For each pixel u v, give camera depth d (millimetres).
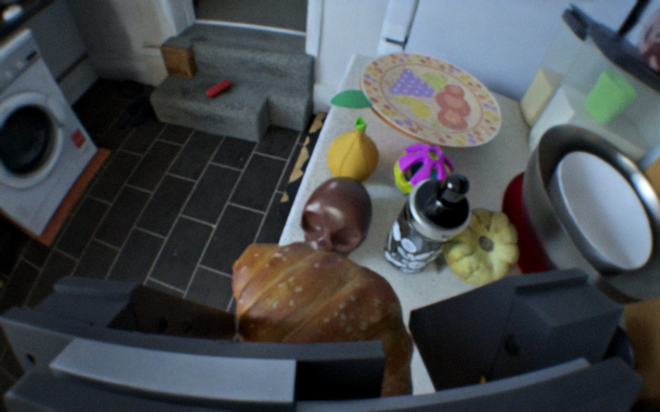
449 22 576
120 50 1690
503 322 67
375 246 393
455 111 495
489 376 70
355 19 1276
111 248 1262
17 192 1016
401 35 636
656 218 331
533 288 63
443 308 106
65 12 1410
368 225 349
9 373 859
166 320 74
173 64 1573
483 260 314
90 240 1267
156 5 1377
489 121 480
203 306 106
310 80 1566
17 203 1026
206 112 1550
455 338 94
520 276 67
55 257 1193
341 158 392
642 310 321
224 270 1274
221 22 1625
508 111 583
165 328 73
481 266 311
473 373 79
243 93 1580
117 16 1461
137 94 1817
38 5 846
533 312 56
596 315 50
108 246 1265
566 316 52
